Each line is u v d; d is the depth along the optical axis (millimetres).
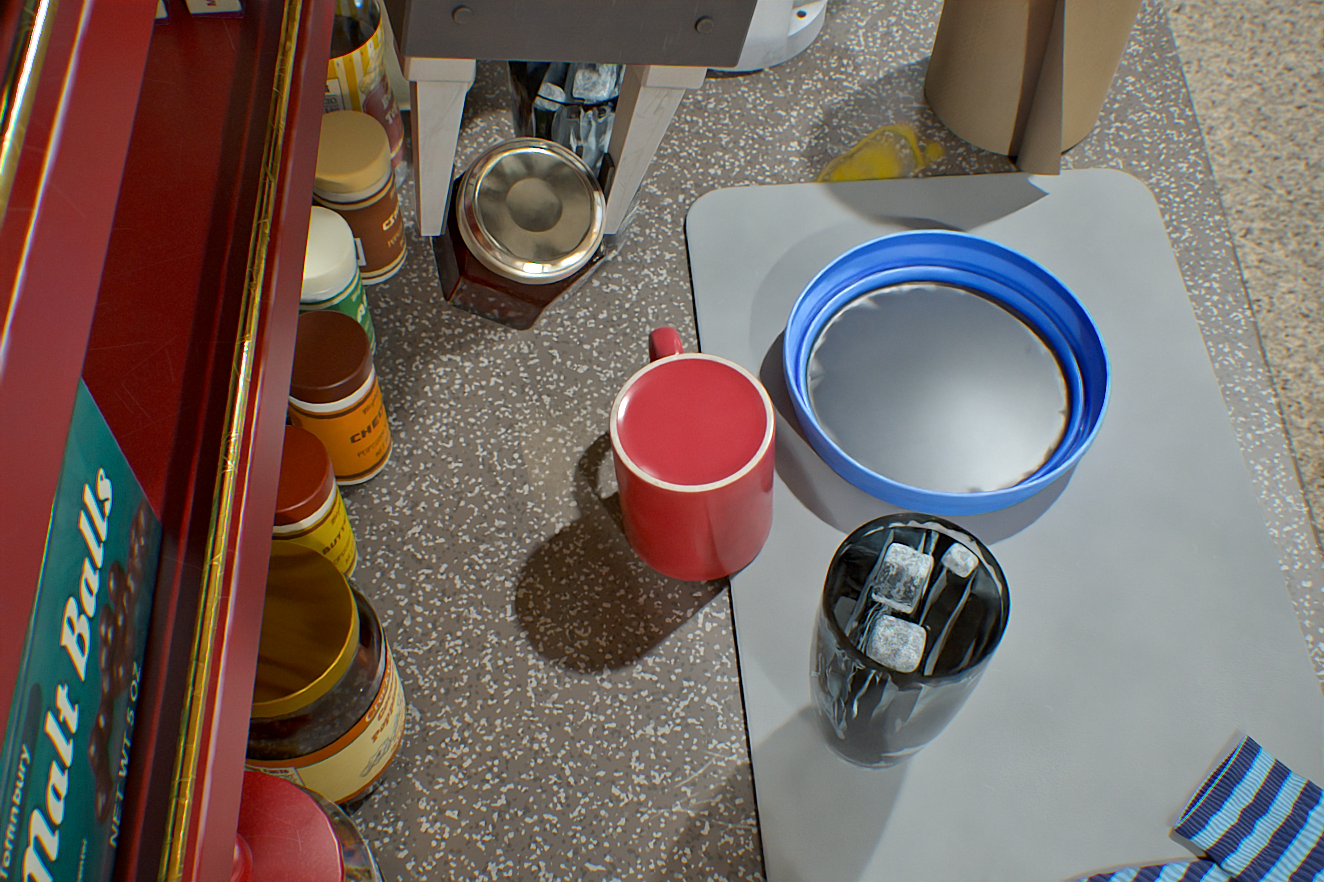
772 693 762
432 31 475
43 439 286
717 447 726
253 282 472
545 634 781
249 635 447
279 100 513
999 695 764
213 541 424
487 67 994
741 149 960
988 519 817
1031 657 775
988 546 809
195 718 397
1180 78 1000
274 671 627
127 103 339
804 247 914
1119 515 820
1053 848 723
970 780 740
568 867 718
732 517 742
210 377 496
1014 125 937
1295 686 769
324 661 630
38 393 283
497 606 789
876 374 860
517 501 822
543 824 728
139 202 534
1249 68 2280
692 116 974
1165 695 765
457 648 776
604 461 836
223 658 421
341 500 754
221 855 412
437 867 716
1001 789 738
